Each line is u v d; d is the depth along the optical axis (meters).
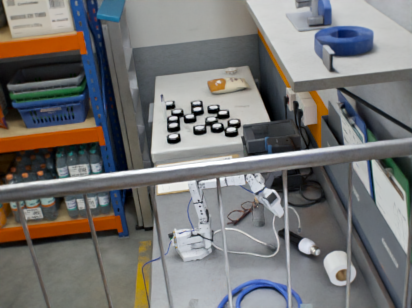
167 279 0.804
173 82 3.207
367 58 0.955
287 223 0.774
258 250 1.684
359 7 1.259
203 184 1.576
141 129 3.483
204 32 3.361
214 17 3.324
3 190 0.717
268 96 3.227
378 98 1.293
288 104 2.286
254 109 2.751
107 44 2.906
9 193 0.716
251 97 2.892
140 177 0.718
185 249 1.686
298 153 0.724
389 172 1.105
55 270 3.160
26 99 3.055
